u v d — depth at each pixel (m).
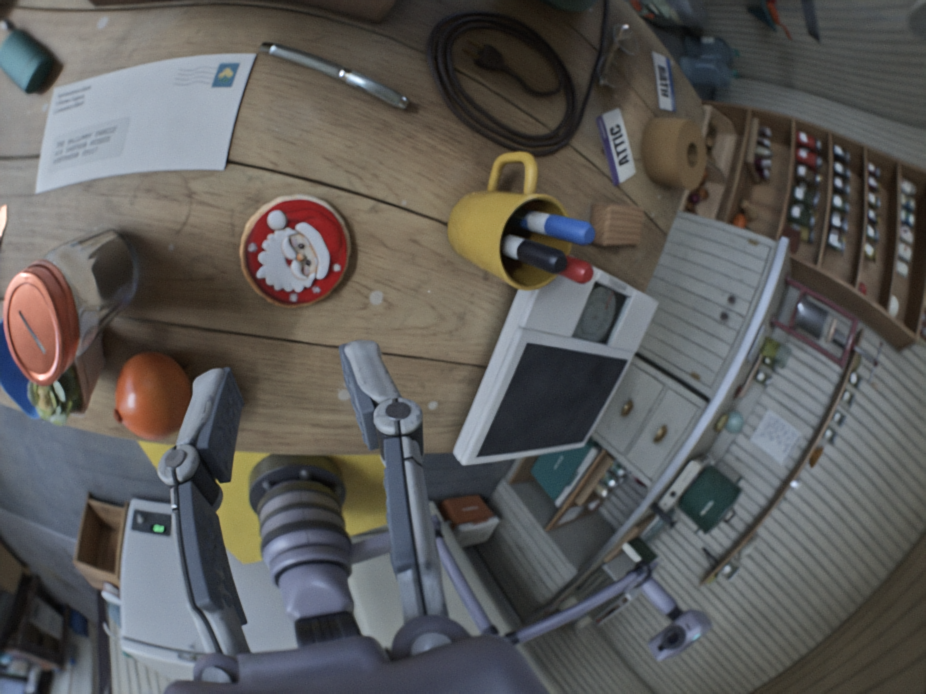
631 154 0.361
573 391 0.458
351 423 0.364
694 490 1.225
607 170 0.357
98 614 0.463
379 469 0.680
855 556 0.469
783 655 0.555
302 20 0.145
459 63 0.224
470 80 0.237
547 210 0.261
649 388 1.415
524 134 0.283
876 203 0.463
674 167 0.335
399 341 0.343
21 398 0.095
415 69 0.213
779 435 1.186
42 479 0.536
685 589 1.417
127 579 0.585
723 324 1.130
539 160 0.311
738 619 1.015
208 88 0.142
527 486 2.187
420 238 0.299
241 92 0.160
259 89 0.167
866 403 0.697
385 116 0.227
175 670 0.458
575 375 0.441
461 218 0.276
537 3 0.205
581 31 0.239
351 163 0.236
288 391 0.308
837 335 0.783
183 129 0.150
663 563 1.602
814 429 0.999
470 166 0.284
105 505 0.812
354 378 0.087
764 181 1.240
